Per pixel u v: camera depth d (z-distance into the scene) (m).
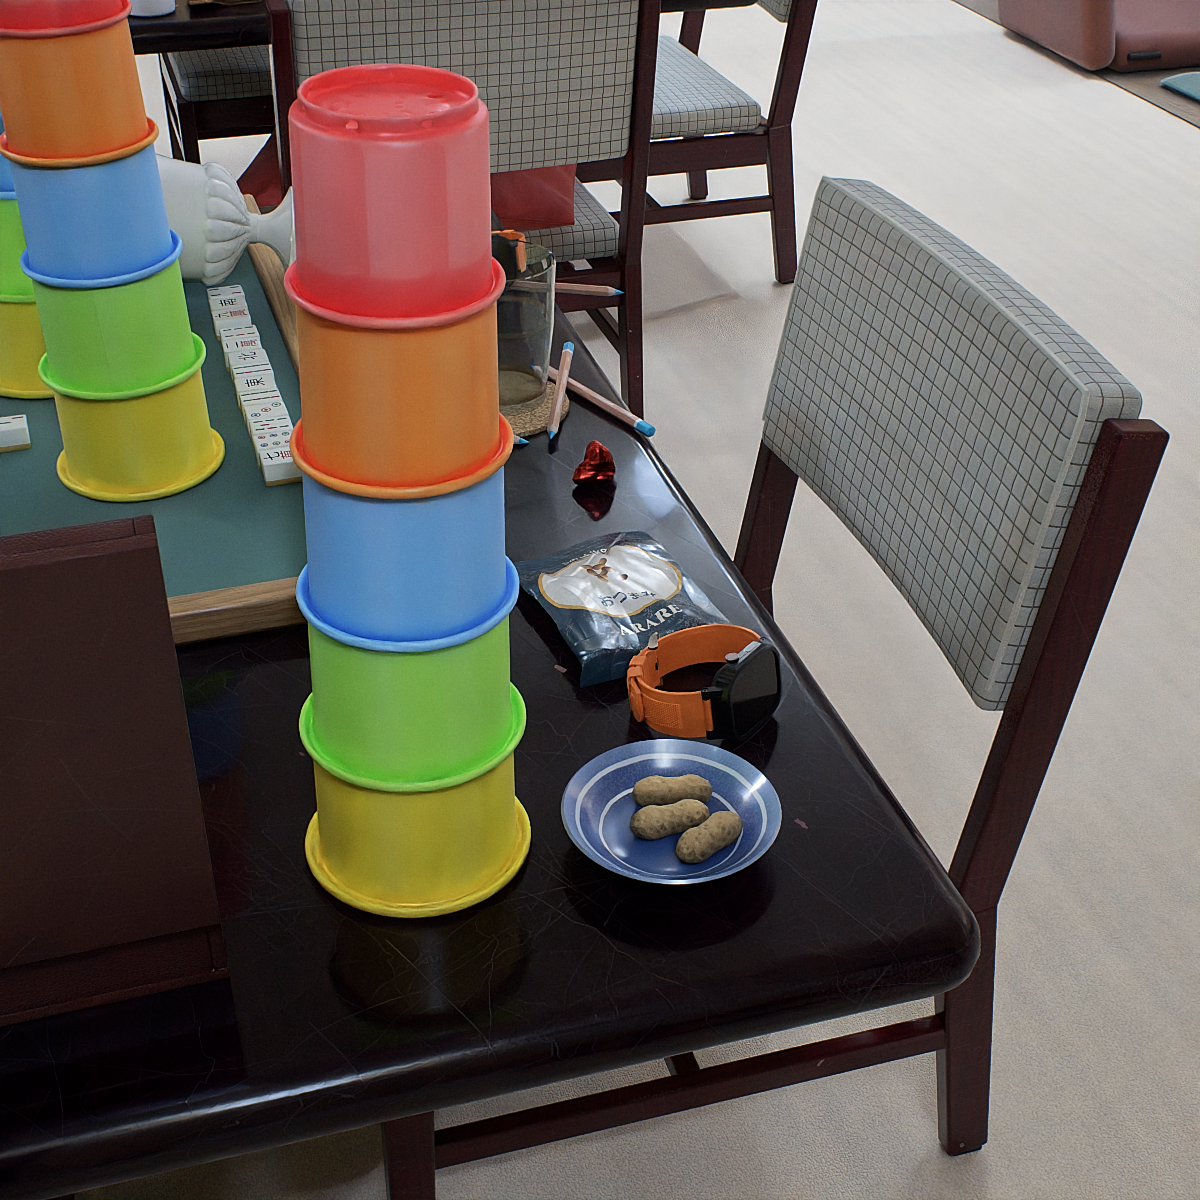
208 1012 0.673
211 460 1.030
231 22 1.997
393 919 0.718
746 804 0.764
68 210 0.901
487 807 0.710
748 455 2.293
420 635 0.648
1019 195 3.174
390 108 0.569
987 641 1.075
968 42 4.097
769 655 0.823
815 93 3.732
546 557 0.964
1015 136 3.476
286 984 0.686
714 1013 0.684
